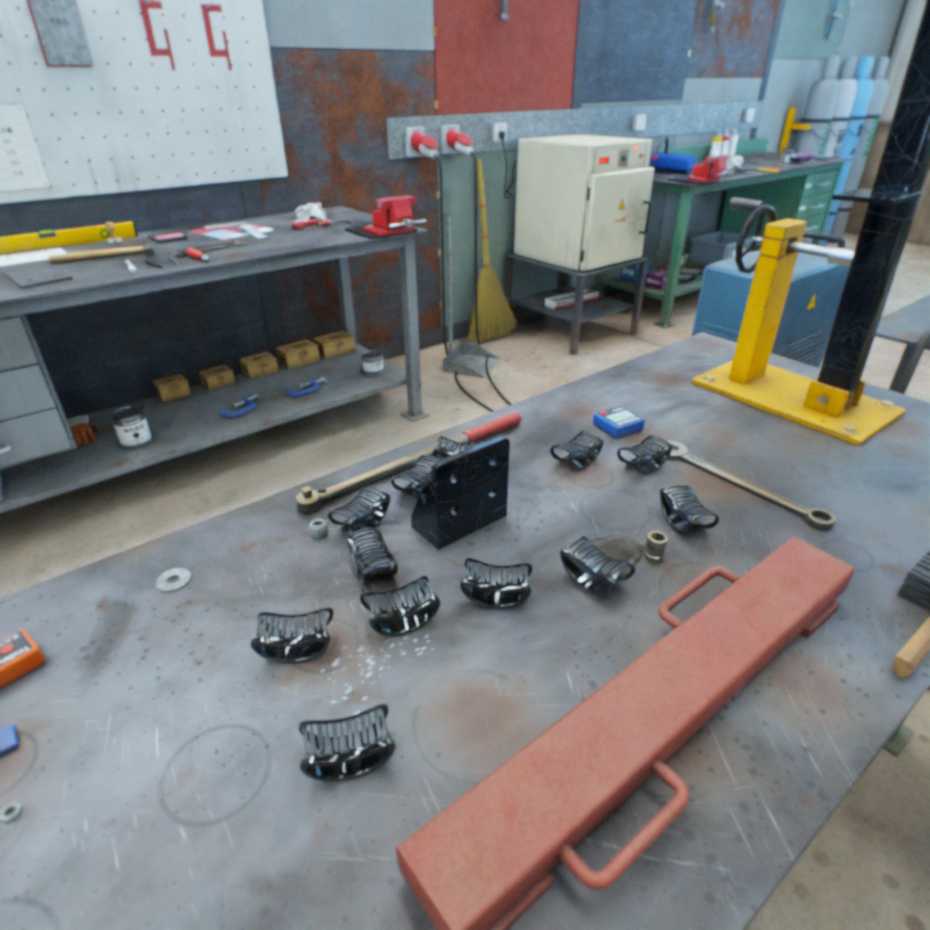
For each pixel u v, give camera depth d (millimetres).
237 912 494
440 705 656
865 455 1082
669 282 3829
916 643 683
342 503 970
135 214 2479
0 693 672
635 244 3521
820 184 4370
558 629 745
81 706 658
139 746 618
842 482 1011
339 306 3218
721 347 1518
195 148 2493
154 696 668
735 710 648
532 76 3357
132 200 2453
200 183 2557
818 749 610
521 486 1007
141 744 620
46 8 2021
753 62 4455
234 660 709
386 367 2963
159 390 2629
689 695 603
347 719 603
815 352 2181
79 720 643
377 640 733
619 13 3540
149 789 580
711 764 598
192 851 533
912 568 778
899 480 1015
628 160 3266
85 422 2476
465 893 459
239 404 2601
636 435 1148
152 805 567
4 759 607
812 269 1923
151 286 1981
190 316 2776
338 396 2695
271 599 792
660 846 534
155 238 2310
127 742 622
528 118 3448
